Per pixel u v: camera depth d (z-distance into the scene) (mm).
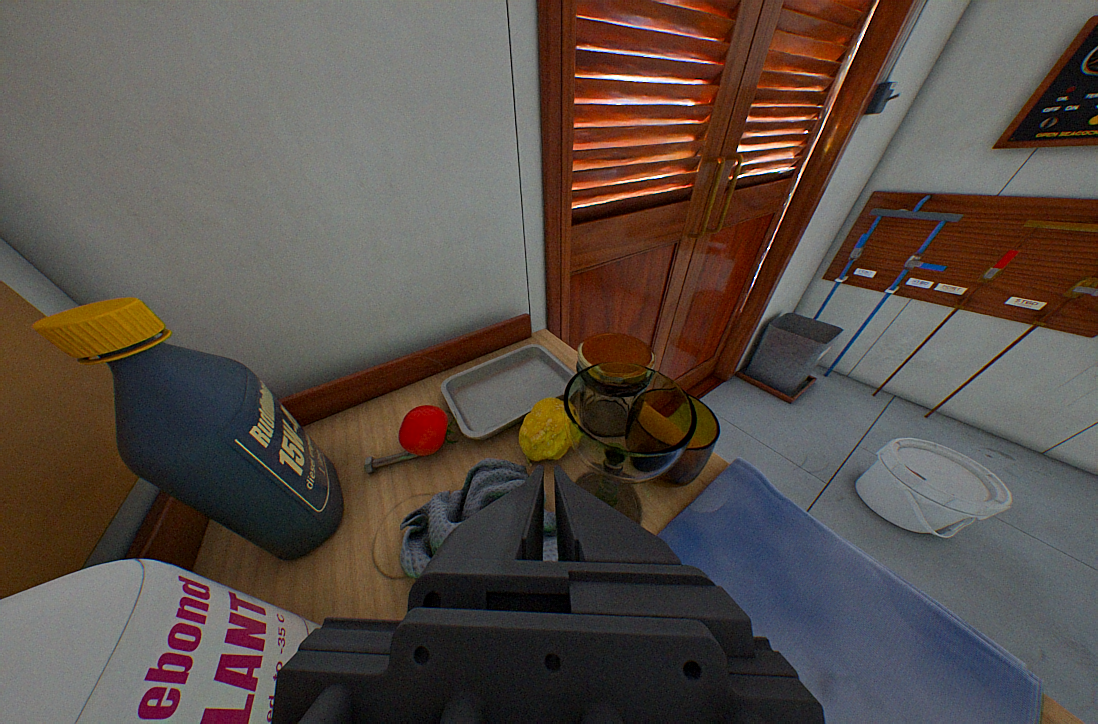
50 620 92
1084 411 1069
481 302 514
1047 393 1120
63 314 157
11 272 232
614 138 596
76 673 90
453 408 369
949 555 921
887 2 807
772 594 213
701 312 1233
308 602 232
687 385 1569
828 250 1503
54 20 206
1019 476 1109
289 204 318
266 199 306
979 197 1088
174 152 261
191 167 270
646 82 562
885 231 1310
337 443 366
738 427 1384
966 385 1227
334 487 288
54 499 191
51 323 147
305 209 327
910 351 1385
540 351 471
